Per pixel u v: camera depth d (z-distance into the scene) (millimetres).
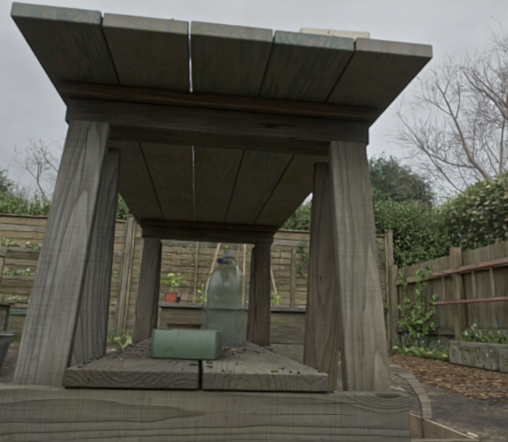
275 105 747
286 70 668
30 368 546
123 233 6382
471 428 1586
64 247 611
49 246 609
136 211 1582
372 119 770
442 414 1831
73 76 705
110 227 782
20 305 6009
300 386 534
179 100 730
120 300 6143
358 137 768
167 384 518
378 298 635
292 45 608
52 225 621
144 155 1036
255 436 519
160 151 1008
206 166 1095
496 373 3670
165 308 2919
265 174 1139
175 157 1042
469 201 7294
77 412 503
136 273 6278
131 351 802
